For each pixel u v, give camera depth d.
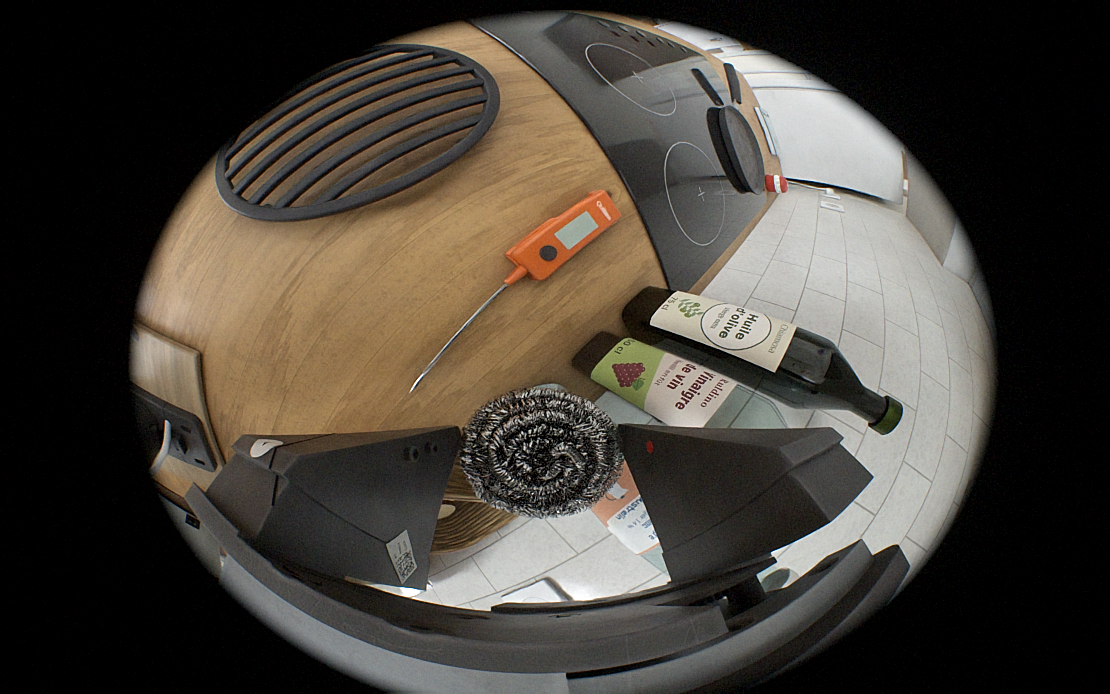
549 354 0.214
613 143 0.115
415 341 0.139
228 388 0.053
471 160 0.088
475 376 0.181
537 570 0.179
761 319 0.147
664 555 0.053
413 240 0.104
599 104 0.079
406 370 0.144
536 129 0.088
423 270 0.118
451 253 0.122
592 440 0.093
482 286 0.147
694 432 0.062
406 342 0.135
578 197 0.142
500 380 0.197
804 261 0.246
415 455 0.057
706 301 0.185
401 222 0.093
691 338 0.180
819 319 0.195
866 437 0.101
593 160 0.125
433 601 0.165
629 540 0.105
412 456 0.055
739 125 0.140
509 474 0.091
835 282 0.196
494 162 0.096
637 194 0.161
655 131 0.118
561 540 0.198
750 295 0.274
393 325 0.125
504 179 0.108
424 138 0.054
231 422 0.056
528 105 0.068
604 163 0.130
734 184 0.230
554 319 0.196
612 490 0.127
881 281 0.135
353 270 0.092
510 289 0.160
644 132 0.115
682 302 0.197
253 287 0.051
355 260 0.090
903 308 0.099
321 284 0.083
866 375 0.127
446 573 0.204
